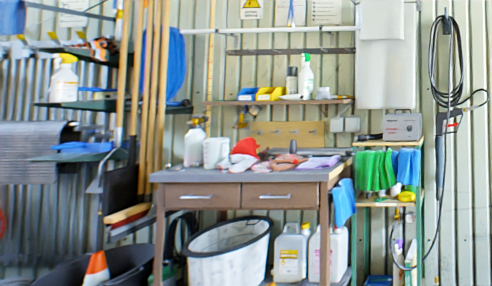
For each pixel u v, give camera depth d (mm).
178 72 1856
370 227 1843
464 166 1841
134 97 1680
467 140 1852
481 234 1810
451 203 1828
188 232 1795
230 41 1944
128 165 1647
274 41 1941
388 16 1707
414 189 1734
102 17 1873
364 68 1796
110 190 1552
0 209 1835
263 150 1756
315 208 1443
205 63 1941
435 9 1928
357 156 1569
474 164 1841
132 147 1661
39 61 1902
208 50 1955
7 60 1910
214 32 1797
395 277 1696
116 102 1764
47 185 1844
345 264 1743
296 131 1863
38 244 1902
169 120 1920
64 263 1653
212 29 1801
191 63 1951
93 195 1902
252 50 1927
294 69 1819
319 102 1693
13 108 1959
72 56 1584
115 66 1887
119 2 1934
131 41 1848
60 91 1524
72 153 1604
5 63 1908
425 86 1883
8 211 1841
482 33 1895
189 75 1940
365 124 1879
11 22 1536
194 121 1581
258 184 1448
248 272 1549
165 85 1693
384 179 1531
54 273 1583
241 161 1549
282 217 1859
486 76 1887
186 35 1956
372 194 1720
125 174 1624
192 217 1844
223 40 1951
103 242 1891
